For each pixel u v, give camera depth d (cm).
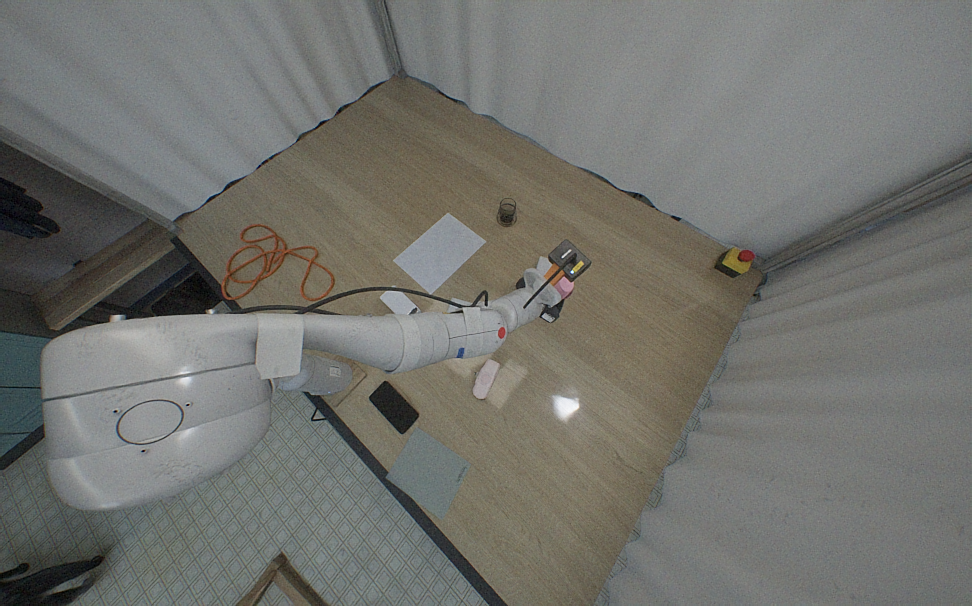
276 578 119.5
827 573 34.2
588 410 73.0
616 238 93.2
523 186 103.1
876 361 44.9
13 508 136.7
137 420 13.1
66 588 124.2
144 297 173.5
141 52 74.2
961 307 39.7
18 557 129.1
